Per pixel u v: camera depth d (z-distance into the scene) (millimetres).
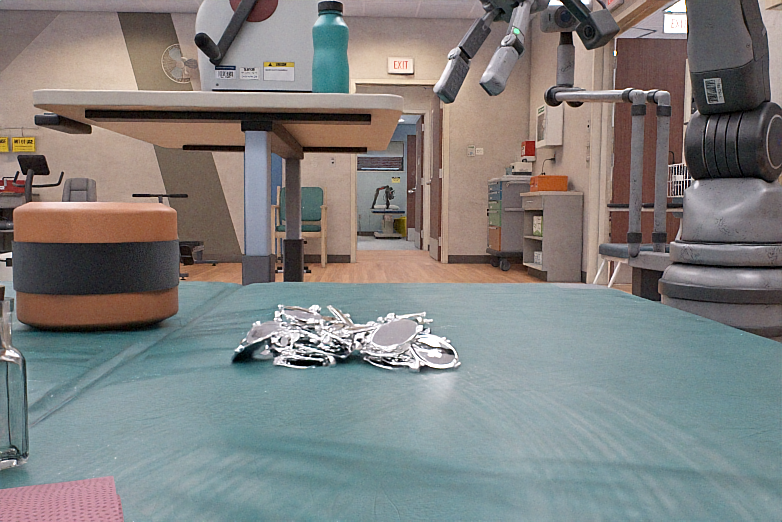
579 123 6736
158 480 253
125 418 326
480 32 588
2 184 8182
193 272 7337
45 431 313
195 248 7859
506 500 240
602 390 385
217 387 380
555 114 7253
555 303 757
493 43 8631
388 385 388
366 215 17692
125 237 546
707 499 242
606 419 332
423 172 11397
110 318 544
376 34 8560
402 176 17660
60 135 8481
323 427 314
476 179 8747
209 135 1838
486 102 8681
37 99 1308
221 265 8252
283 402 353
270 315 643
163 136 1872
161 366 434
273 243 7947
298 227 2157
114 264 542
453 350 442
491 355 470
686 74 6272
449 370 426
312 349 430
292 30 1776
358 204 17663
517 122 8717
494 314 661
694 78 869
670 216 6365
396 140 17586
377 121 1518
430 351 434
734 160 860
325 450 285
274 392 371
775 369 453
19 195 8045
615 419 332
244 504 235
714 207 872
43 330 561
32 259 538
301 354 435
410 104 11211
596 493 246
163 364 439
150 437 298
